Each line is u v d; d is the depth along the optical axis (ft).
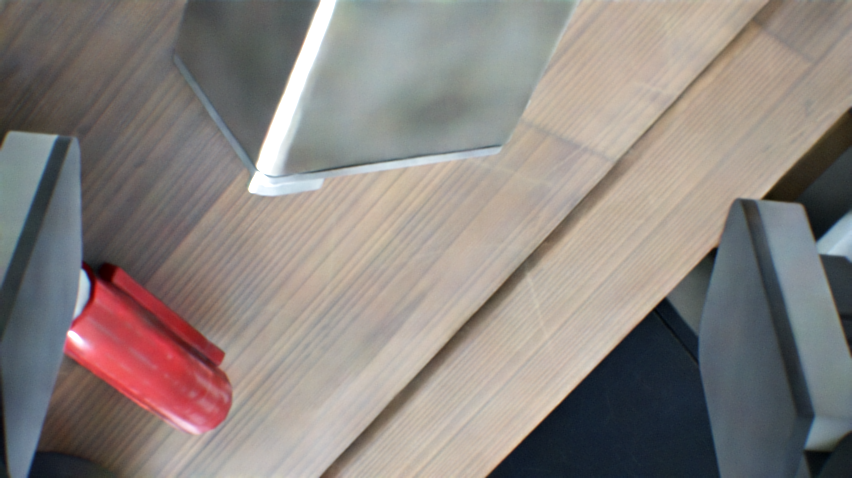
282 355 1.025
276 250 0.938
